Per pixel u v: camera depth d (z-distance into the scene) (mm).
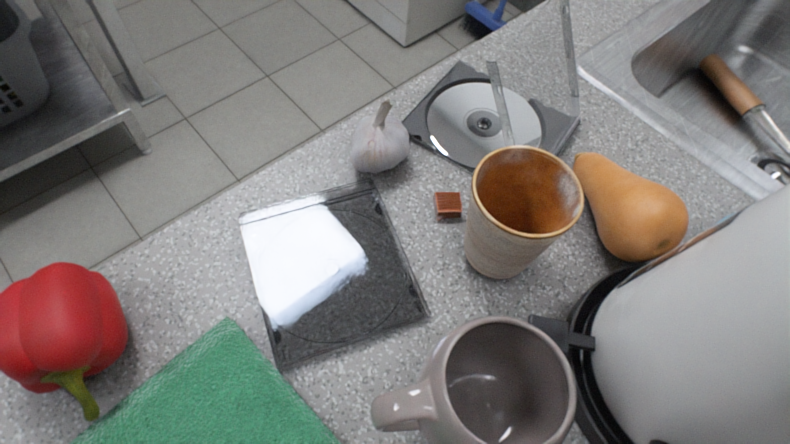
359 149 434
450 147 478
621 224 390
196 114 1674
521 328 302
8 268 1364
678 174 481
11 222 1436
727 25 784
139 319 384
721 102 775
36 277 328
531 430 338
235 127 1654
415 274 414
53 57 1500
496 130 492
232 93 1731
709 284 252
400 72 1822
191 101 1702
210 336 373
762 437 245
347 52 1862
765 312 219
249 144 1621
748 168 486
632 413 313
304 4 1991
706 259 261
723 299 241
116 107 1383
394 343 384
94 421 346
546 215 385
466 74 525
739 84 756
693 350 259
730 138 738
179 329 381
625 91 532
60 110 1397
